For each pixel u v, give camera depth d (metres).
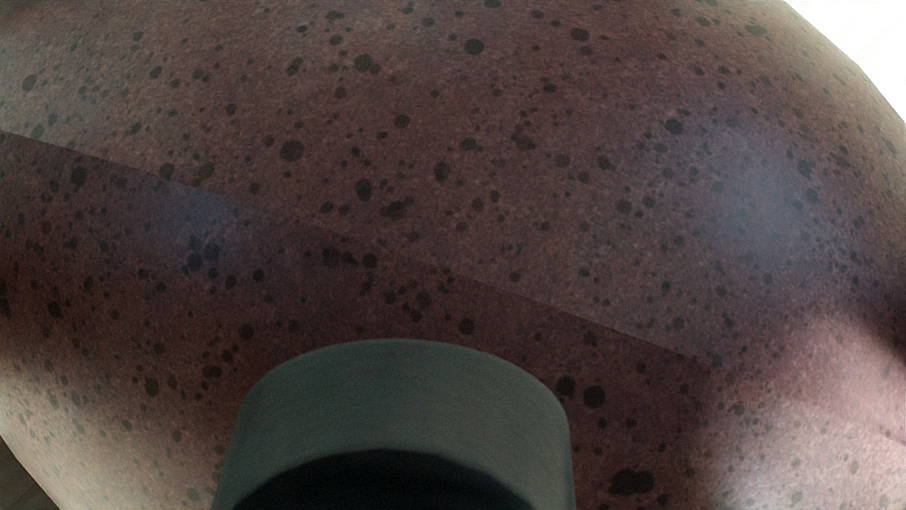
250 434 0.056
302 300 0.125
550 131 0.125
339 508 0.051
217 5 0.134
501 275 0.123
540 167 0.124
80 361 0.133
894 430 0.130
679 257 0.124
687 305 0.123
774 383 0.125
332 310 0.124
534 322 0.122
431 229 0.124
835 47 0.144
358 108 0.127
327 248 0.125
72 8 0.141
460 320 0.123
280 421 0.054
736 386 0.124
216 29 0.133
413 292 0.123
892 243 0.132
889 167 0.135
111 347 0.131
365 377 0.055
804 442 0.127
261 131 0.128
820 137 0.132
